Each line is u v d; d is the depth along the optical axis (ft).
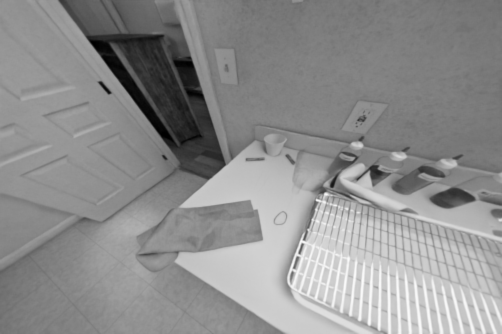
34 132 2.654
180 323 2.865
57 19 2.393
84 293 3.239
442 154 1.442
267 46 1.349
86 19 10.082
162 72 4.775
